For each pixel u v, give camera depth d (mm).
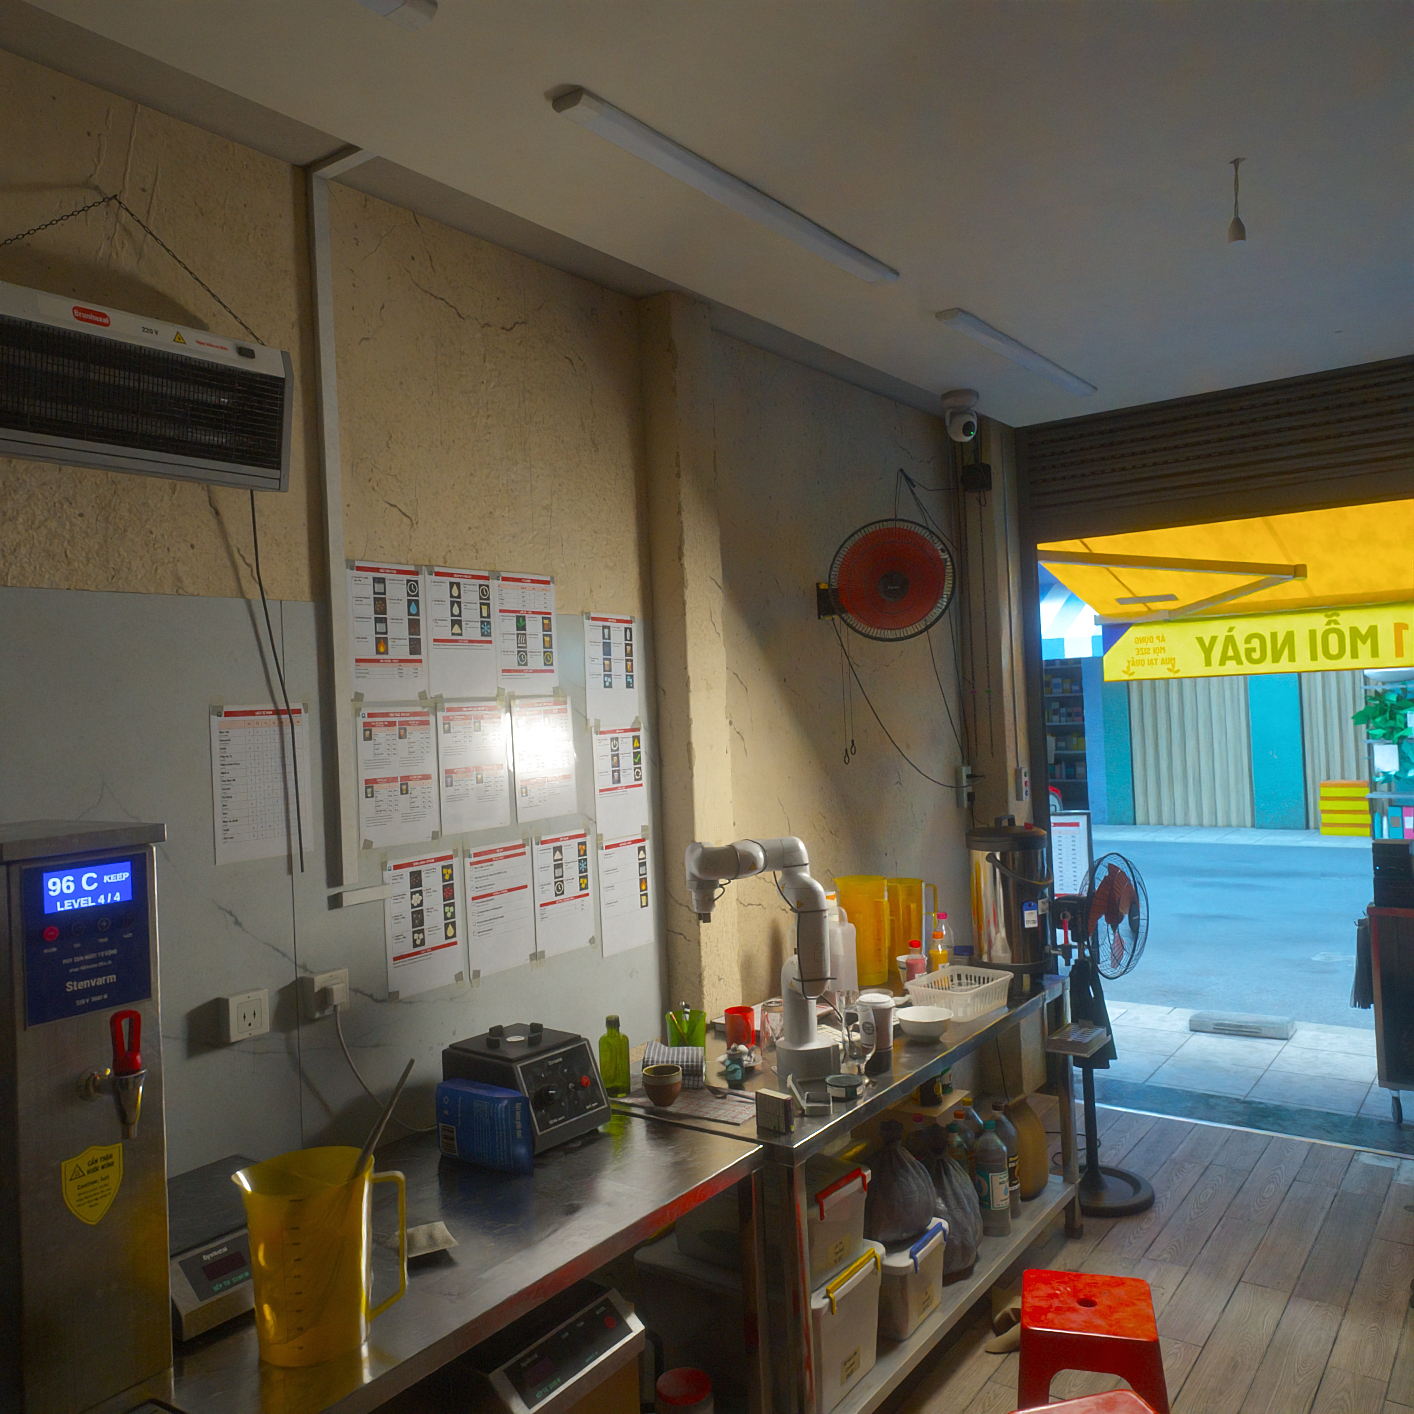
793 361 4060
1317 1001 6248
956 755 4993
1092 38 1993
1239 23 1972
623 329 3327
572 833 3057
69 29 1972
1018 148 2380
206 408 2168
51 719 2030
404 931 2610
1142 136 2356
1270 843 12281
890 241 2830
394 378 2663
